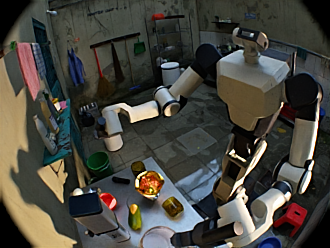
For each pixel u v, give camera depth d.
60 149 0.760
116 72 3.284
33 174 0.523
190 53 3.997
